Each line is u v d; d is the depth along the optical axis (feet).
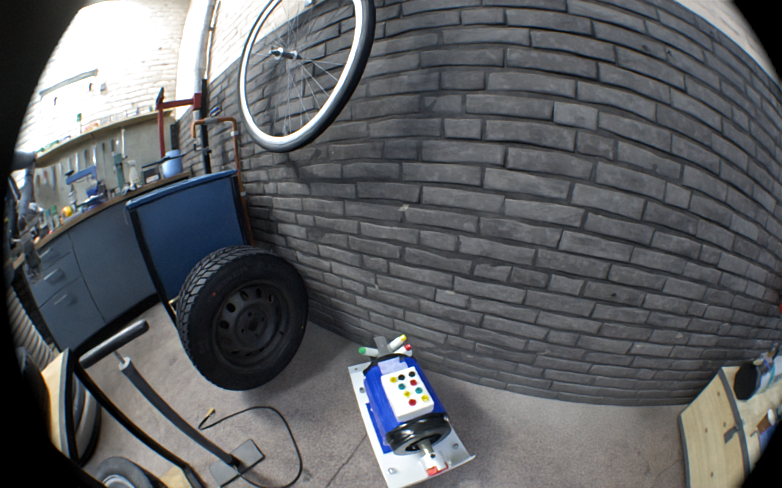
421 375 2.044
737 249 0.676
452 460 1.663
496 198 1.814
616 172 1.280
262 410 2.196
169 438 1.247
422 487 1.551
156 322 3.099
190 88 3.300
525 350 2.251
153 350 2.436
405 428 1.497
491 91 1.487
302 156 2.500
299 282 2.956
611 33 0.795
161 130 2.086
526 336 2.171
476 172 1.794
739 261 0.669
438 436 1.664
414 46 1.531
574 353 1.991
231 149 3.146
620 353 1.722
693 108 0.650
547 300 1.936
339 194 2.472
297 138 2.018
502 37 1.233
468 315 2.375
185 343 1.543
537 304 1.998
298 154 2.515
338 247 2.810
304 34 1.815
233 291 2.059
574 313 1.856
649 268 1.369
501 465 1.689
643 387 1.663
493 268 2.066
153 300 3.552
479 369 2.627
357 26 1.332
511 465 1.664
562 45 1.061
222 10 2.008
